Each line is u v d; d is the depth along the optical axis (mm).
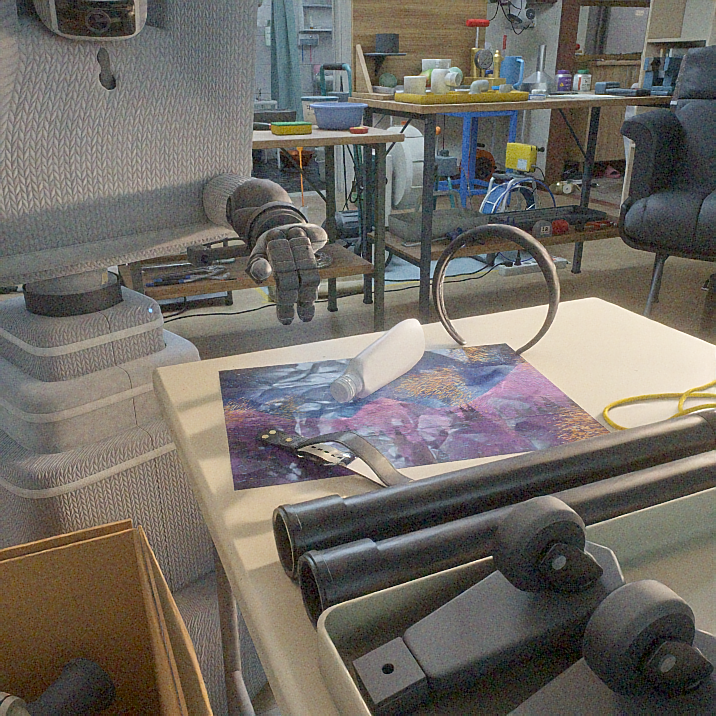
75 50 752
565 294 3029
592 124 3066
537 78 2786
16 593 770
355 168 3144
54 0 682
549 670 384
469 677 355
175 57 832
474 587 392
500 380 738
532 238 753
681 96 2318
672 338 849
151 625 726
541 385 727
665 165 2237
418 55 2663
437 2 2621
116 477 948
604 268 3402
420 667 356
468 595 388
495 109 2260
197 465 587
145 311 1002
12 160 719
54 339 918
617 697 321
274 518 470
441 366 772
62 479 896
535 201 3449
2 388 939
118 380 956
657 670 299
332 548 420
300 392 713
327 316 2780
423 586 406
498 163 5646
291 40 6263
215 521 520
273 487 555
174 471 1016
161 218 873
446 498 484
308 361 787
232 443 618
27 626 790
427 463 587
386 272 3353
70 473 900
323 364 778
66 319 949
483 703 365
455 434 632
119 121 788
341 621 389
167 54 826
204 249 716
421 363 780
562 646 368
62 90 746
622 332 868
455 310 2841
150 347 1021
